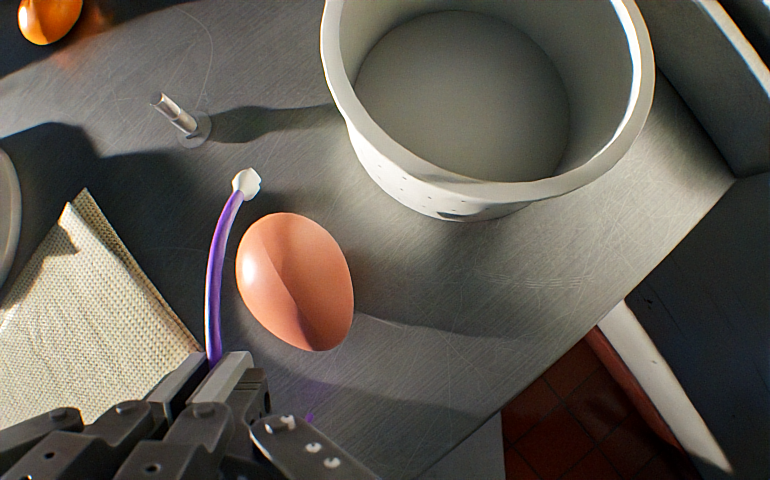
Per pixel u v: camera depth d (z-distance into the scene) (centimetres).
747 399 61.4
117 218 28.1
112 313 27.4
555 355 31.0
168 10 28.3
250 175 17.7
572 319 31.1
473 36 30.0
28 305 26.6
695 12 24.6
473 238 30.4
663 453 118.7
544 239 30.9
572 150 28.5
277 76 29.2
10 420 26.3
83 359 27.1
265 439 8.8
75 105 27.6
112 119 27.9
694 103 31.0
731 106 27.8
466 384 30.4
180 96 28.5
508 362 30.7
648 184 31.7
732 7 25.1
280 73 29.2
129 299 27.4
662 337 76.7
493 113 30.1
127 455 8.4
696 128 32.1
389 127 29.4
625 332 91.4
